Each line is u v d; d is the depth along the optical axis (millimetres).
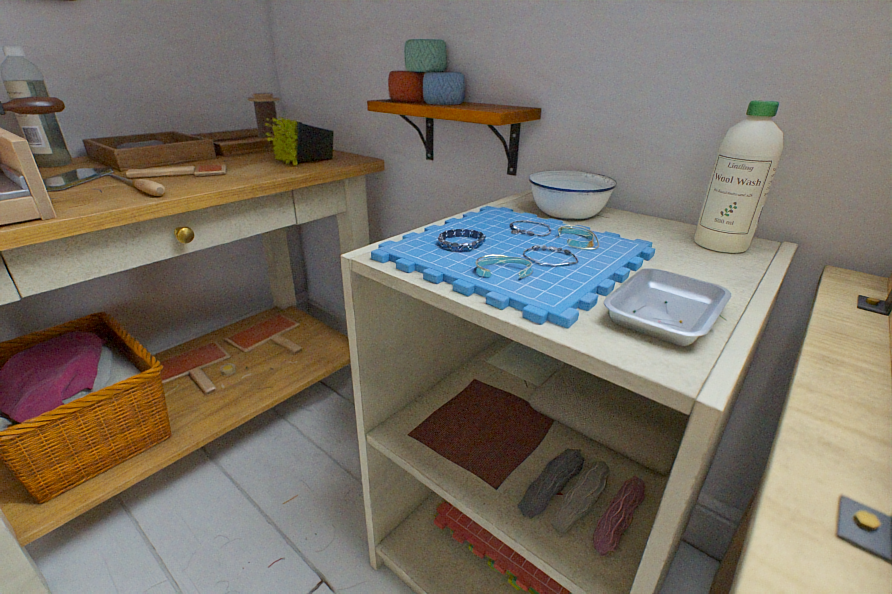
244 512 1064
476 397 858
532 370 936
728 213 637
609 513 613
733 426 888
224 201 870
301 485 1134
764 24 659
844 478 328
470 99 1020
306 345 1399
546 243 654
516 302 500
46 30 1020
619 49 792
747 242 655
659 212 841
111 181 904
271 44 1401
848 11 601
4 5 960
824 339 494
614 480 693
